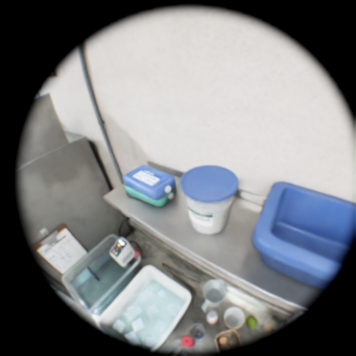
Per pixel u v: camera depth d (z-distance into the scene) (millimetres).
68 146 737
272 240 226
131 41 392
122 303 739
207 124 409
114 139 731
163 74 400
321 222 307
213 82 341
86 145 816
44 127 616
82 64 541
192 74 357
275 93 284
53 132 658
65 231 820
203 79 350
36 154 618
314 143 288
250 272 288
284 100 281
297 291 245
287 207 343
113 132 703
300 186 321
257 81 290
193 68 347
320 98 242
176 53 348
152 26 335
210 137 425
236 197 468
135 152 683
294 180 352
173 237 370
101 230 1049
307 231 336
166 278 802
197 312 784
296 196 319
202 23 278
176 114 449
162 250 1112
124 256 801
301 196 313
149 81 438
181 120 450
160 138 542
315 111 259
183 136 478
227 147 411
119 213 1149
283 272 265
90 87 603
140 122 558
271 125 321
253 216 403
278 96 284
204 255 327
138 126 576
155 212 441
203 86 359
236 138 384
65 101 854
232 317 743
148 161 641
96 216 989
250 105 324
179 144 505
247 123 349
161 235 382
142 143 618
